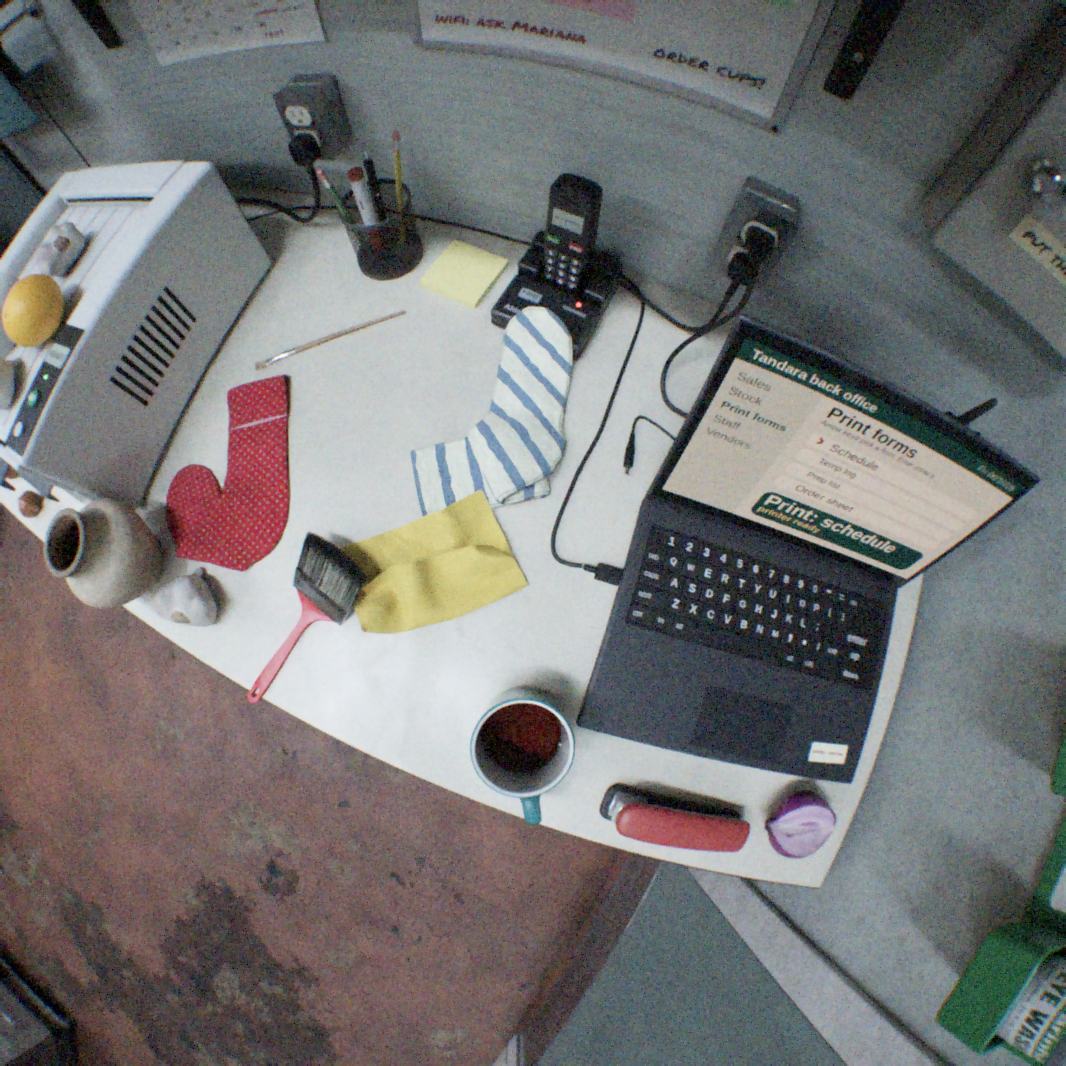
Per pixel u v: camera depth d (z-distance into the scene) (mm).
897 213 306
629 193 448
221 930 1030
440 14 288
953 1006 128
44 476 389
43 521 513
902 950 259
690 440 402
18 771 1109
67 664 1197
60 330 343
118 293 360
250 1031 934
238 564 485
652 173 411
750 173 358
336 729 463
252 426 525
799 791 409
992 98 146
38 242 413
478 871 1089
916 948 245
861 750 429
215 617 472
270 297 566
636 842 434
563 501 502
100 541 390
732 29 224
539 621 482
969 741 331
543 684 470
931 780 360
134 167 393
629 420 522
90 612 1233
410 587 467
